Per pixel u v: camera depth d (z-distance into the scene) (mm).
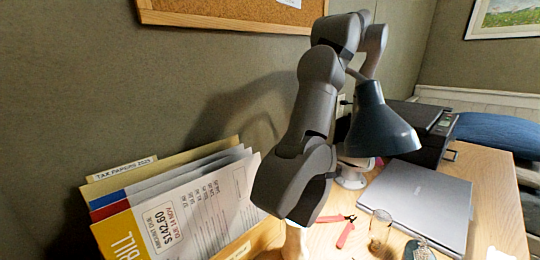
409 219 484
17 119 269
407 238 467
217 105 475
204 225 355
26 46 259
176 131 423
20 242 274
